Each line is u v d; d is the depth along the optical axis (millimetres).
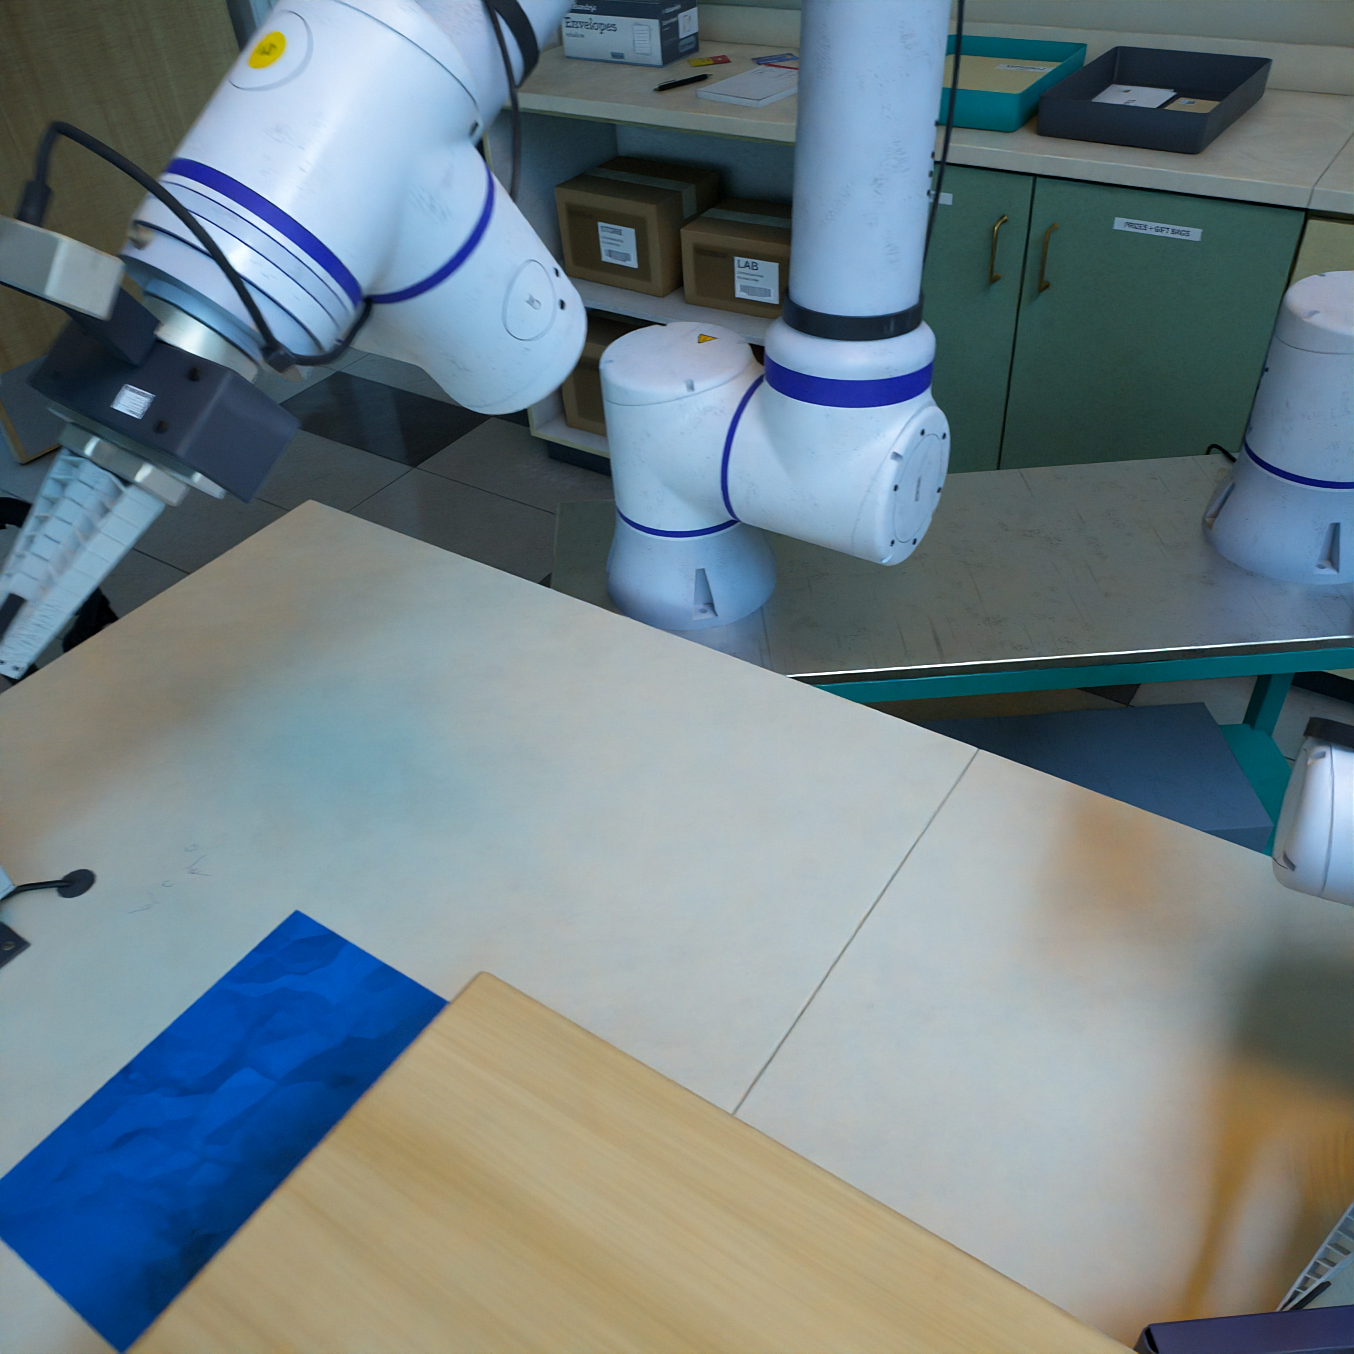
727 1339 389
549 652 1216
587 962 918
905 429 1066
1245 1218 737
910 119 930
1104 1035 840
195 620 1302
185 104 3171
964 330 2067
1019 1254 730
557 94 2270
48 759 1142
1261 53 1966
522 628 1251
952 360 2115
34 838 1062
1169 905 922
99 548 521
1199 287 1803
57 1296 750
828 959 905
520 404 693
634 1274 407
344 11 517
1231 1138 777
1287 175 1673
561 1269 410
